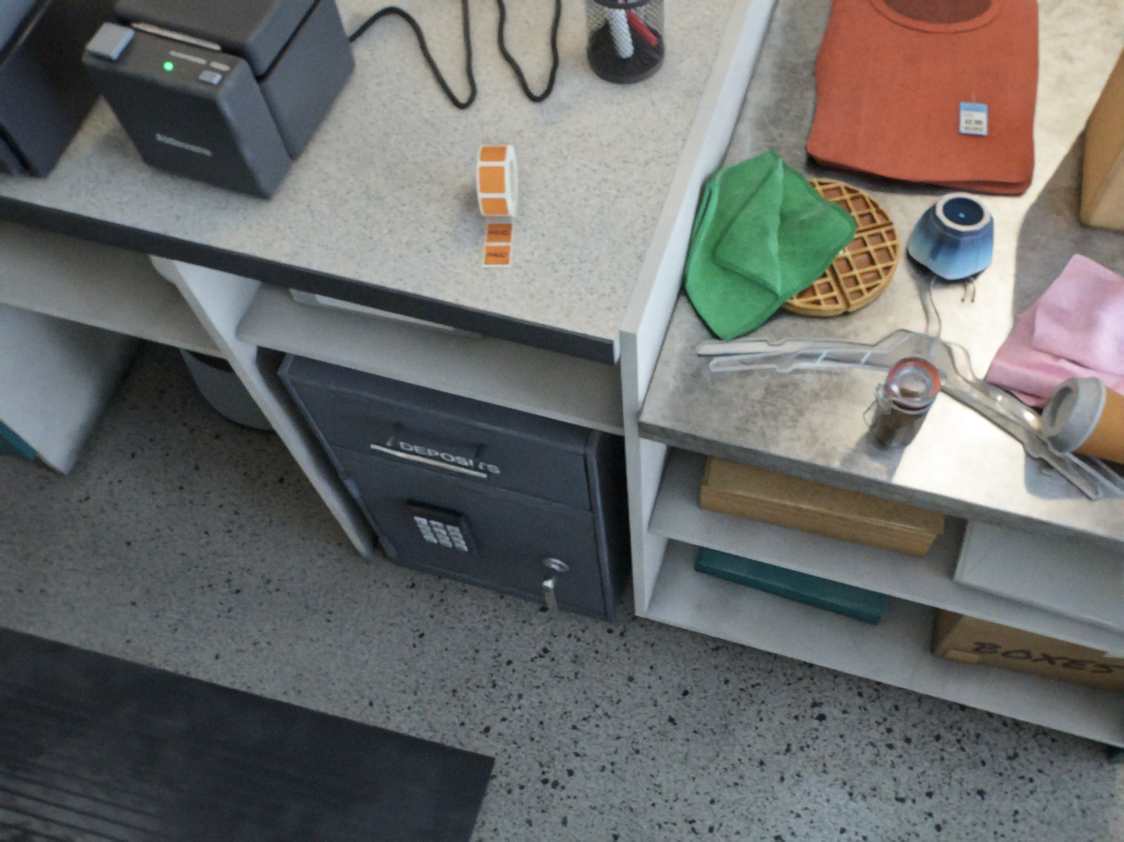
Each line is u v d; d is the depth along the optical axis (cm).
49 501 190.4
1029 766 167.9
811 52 128.7
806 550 138.5
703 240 115.6
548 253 99.7
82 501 190.3
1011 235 116.8
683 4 112.9
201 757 170.0
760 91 126.2
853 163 119.1
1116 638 132.9
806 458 106.0
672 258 104.3
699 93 107.6
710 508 140.4
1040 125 123.3
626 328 96.1
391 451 127.8
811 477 108.4
